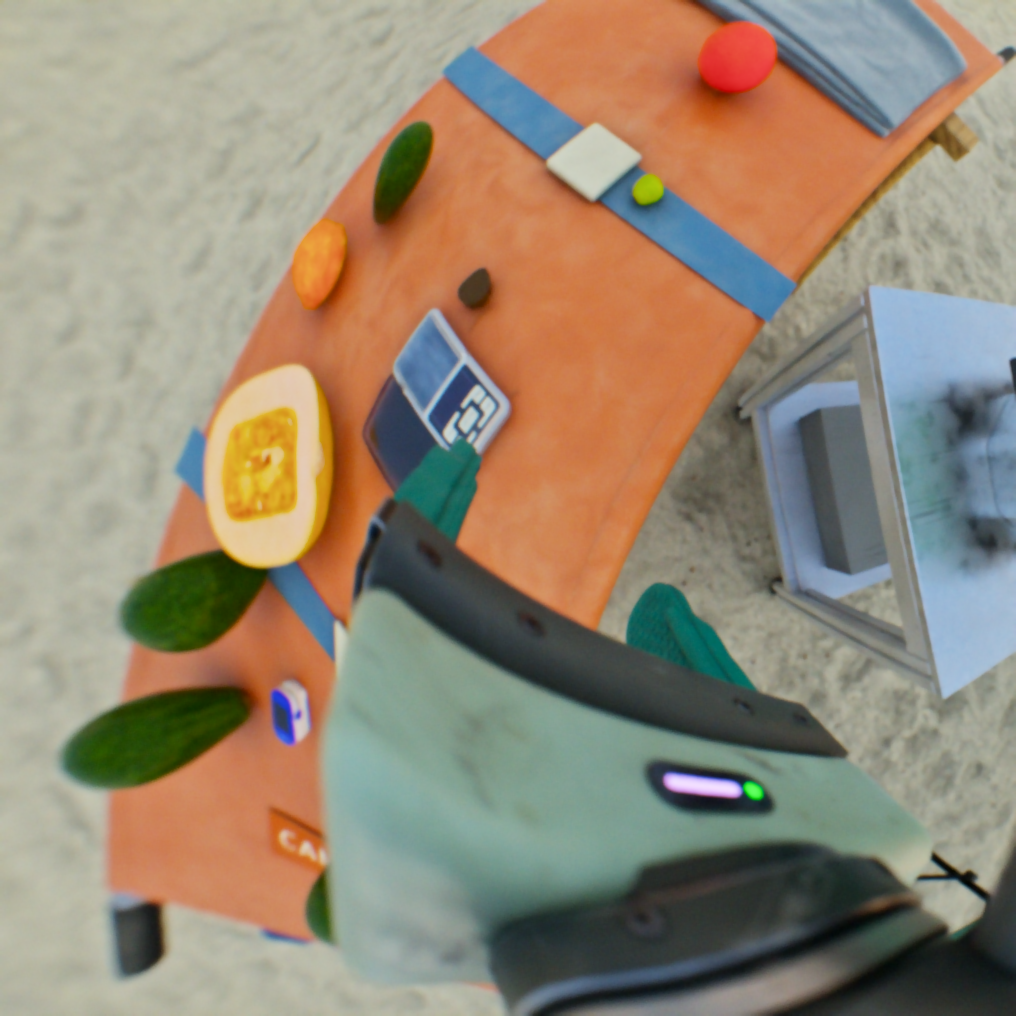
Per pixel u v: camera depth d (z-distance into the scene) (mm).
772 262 345
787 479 714
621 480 252
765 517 819
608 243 249
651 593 125
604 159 230
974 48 618
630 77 239
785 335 883
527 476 205
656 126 268
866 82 409
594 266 242
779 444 710
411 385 125
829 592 743
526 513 202
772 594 807
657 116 267
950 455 425
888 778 917
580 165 216
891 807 61
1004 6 1911
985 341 478
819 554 739
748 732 58
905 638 425
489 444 186
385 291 93
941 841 990
